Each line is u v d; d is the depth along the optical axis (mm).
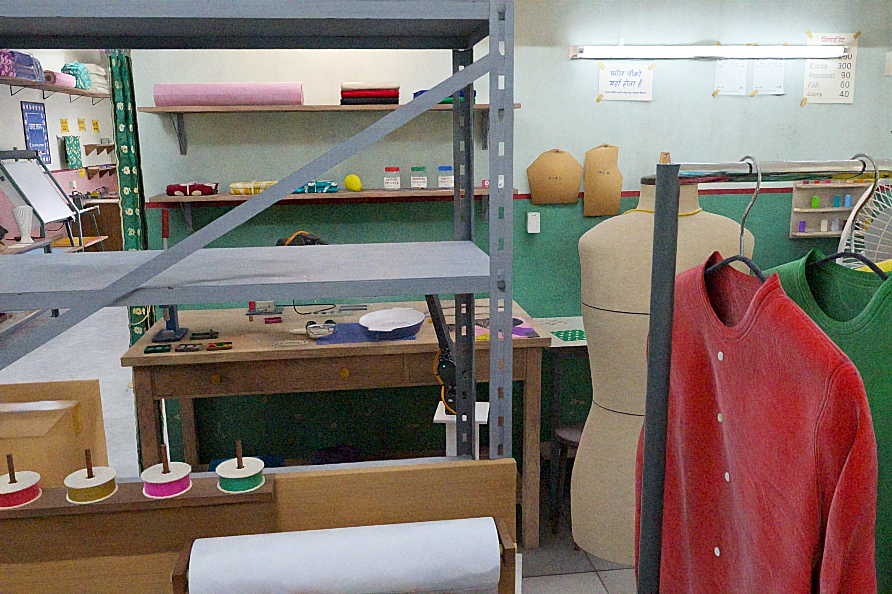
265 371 2660
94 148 9518
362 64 3124
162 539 1178
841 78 3390
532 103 3245
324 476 1190
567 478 3533
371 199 3243
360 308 3189
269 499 1136
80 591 1179
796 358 697
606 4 3198
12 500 1096
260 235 3215
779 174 793
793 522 701
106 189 10099
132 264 1369
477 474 1222
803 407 698
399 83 2951
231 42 1476
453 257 1398
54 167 8505
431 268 1286
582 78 3250
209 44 1471
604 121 3300
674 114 3333
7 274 1284
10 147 7416
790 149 3433
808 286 890
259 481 1155
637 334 1342
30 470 1247
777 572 736
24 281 1218
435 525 1150
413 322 2936
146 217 3226
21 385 1491
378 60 3129
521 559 2842
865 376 805
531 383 2791
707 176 784
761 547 760
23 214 6179
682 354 951
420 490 1216
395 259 1385
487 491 1231
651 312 816
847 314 869
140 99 3045
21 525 1145
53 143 8504
